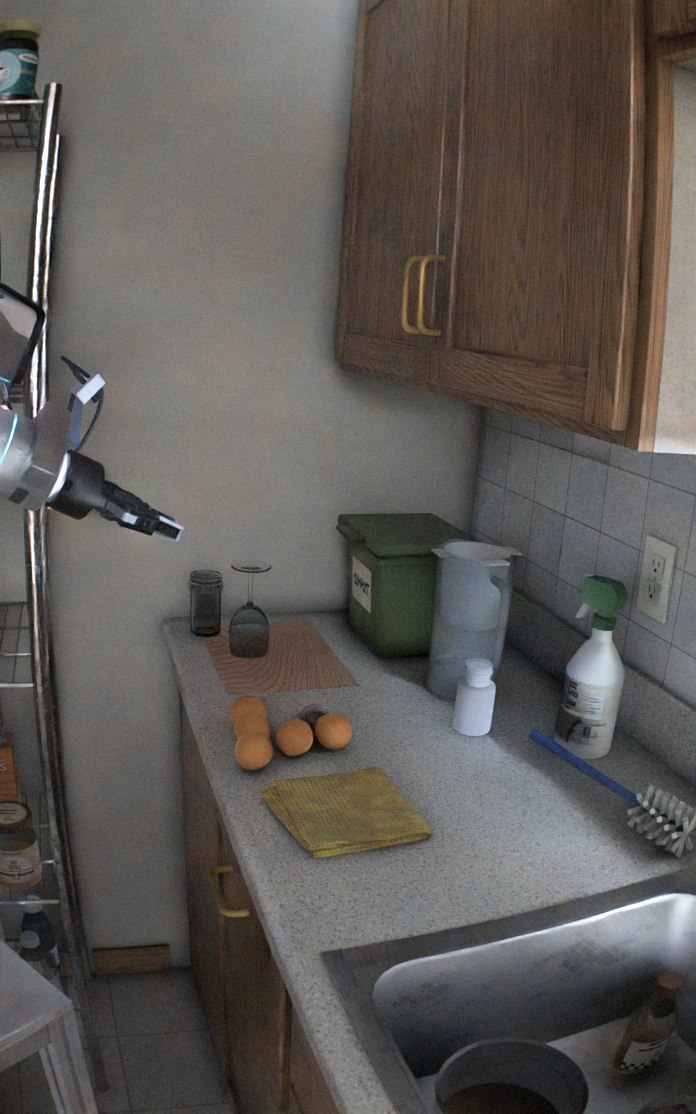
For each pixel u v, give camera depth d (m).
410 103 1.196
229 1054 1.285
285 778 1.068
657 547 1.172
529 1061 0.746
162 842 1.727
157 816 1.707
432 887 0.856
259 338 1.528
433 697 1.337
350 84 1.448
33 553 1.113
